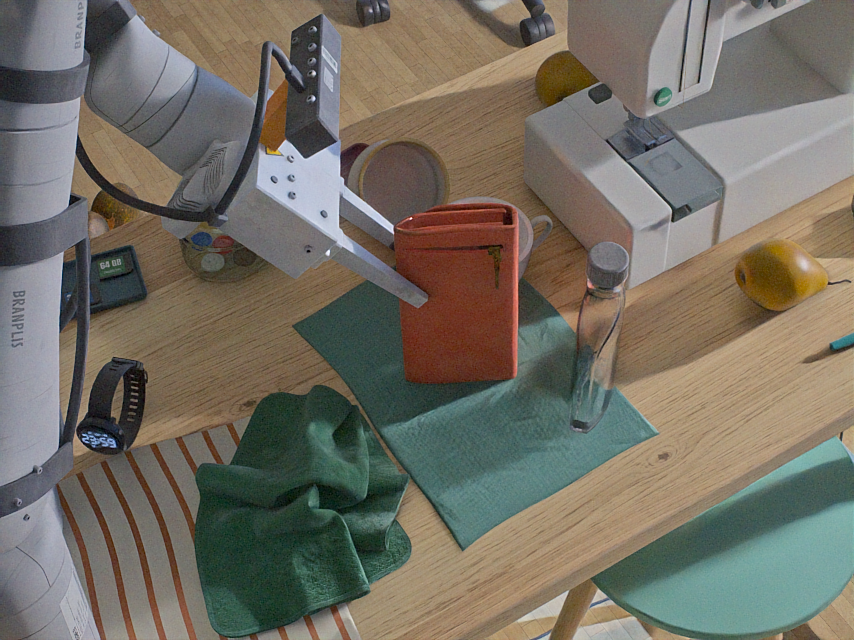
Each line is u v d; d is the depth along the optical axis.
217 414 1.329
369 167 1.454
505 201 1.396
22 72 0.808
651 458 1.285
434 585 1.214
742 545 1.569
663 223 1.355
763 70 1.462
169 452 1.304
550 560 1.226
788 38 1.478
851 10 1.390
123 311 1.408
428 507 1.261
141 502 1.272
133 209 2.462
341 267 1.434
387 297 1.408
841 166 1.457
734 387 1.330
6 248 0.846
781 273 1.338
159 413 1.332
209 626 1.196
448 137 1.542
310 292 1.416
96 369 1.366
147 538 1.250
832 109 1.424
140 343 1.383
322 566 1.213
